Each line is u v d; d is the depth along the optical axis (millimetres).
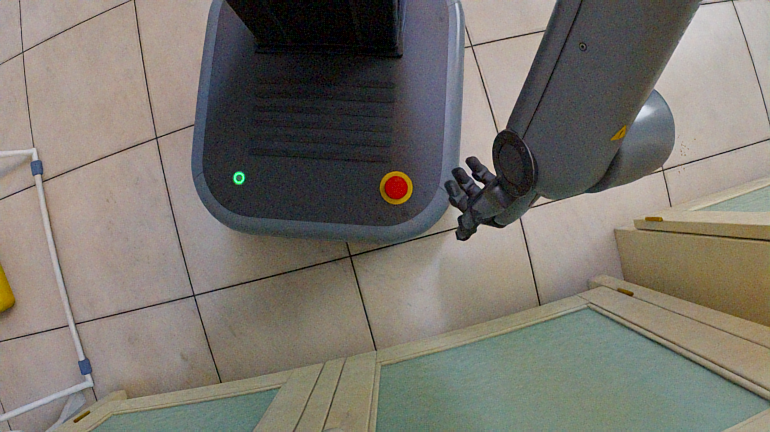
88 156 935
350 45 638
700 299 620
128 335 940
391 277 913
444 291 910
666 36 174
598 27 183
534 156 255
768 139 872
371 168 659
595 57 193
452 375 633
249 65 663
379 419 550
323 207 663
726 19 869
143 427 689
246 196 667
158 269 933
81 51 932
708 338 456
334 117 660
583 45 194
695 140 880
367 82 655
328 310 920
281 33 604
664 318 562
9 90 943
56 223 942
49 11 934
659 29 171
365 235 665
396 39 630
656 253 735
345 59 657
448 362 691
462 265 907
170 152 927
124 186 933
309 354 923
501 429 444
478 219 448
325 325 921
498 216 441
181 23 921
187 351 934
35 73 939
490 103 899
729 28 869
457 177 512
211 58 666
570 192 265
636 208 890
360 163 659
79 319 945
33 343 953
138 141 929
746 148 874
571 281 899
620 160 263
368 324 919
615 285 788
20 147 944
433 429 487
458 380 609
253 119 663
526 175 263
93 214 938
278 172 664
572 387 484
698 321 514
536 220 899
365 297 916
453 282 909
